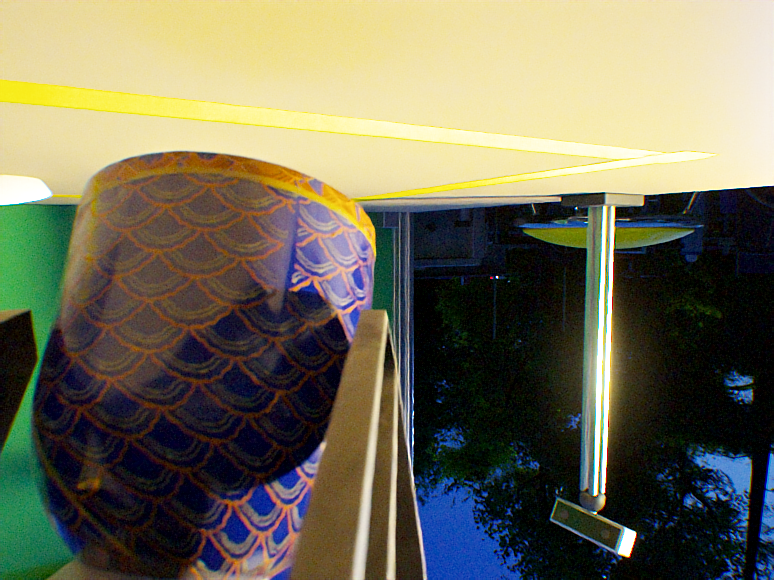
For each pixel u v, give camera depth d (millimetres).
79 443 88
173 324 91
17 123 229
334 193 112
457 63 151
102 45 137
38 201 715
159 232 97
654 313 16696
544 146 288
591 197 593
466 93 183
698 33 129
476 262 1460
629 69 157
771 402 13372
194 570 91
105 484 87
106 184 106
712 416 15022
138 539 88
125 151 304
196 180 101
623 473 16062
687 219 1012
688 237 7306
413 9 116
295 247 103
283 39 133
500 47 139
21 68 155
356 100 192
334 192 112
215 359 91
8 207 762
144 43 135
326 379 101
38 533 808
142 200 100
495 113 212
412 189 545
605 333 625
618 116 217
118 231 99
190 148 294
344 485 50
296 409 95
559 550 17541
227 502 89
